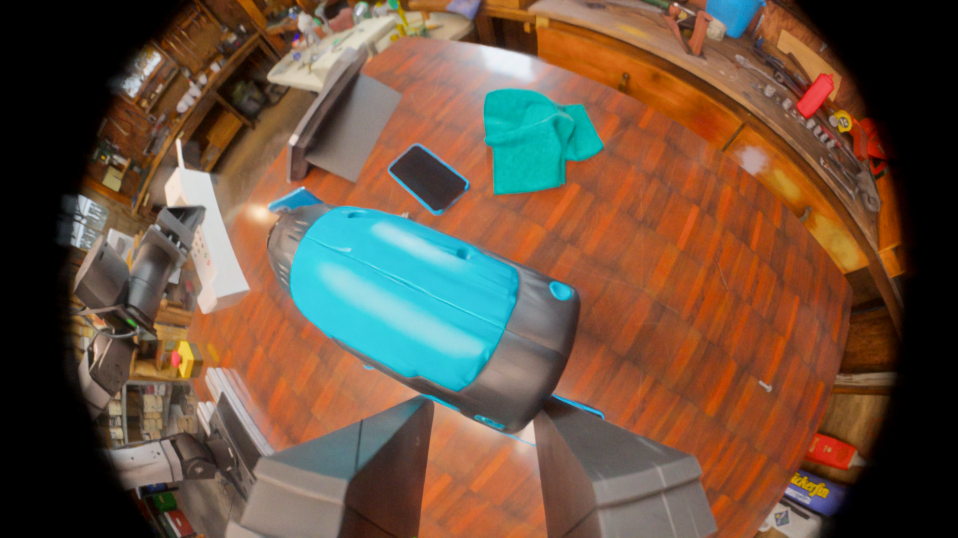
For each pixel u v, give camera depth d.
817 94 0.251
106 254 0.097
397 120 0.495
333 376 0.403
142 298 0.156
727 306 0.335
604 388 0.344
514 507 0.324
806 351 0.283
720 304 0.338
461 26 0.816
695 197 0.376
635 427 0.325
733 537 0.231
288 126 1.932
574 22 0.499
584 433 0.071
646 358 0.343
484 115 0.452
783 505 0.507
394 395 0.383
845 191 0.286
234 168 1.992
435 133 0.471
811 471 0.577
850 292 0.268
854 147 0.265
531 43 1.250
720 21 0.400
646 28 0.455
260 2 1.309
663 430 0.316
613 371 0.347
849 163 0.288
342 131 0.443
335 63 0.374
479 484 0.339
